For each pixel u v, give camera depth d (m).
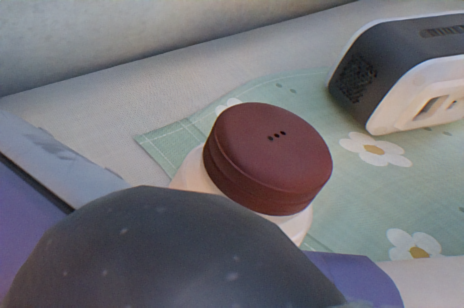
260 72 0.355
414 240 0.255
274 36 0.396
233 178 0.149
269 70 0.358
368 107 0.297
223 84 0.341
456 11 0.313
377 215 0.265
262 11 0.416
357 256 0.074
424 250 0.250
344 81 0.313
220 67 0.355
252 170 0.144
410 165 0.295
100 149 0.287
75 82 0.335
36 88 0.328
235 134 0.153
